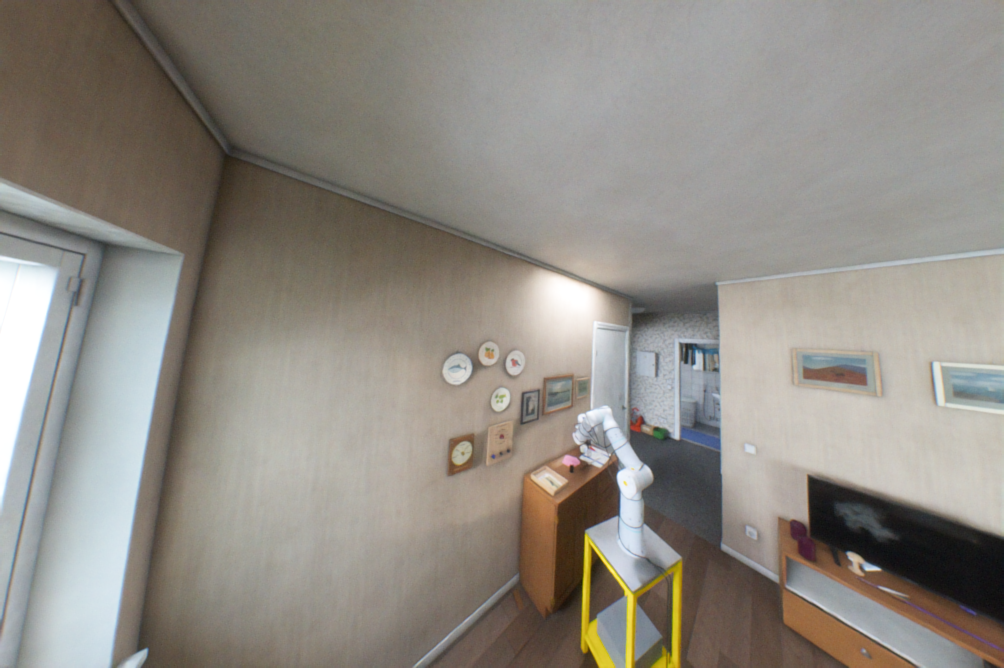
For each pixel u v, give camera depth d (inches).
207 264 26.89
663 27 15.48
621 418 106.32
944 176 26.15
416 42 17.12
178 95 20.13
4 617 15.87
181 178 21.93
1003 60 15.30
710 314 146.37
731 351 74.58
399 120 24.02
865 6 13.53
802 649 46.51
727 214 38.13
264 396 29.89
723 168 28.11
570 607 53.62
